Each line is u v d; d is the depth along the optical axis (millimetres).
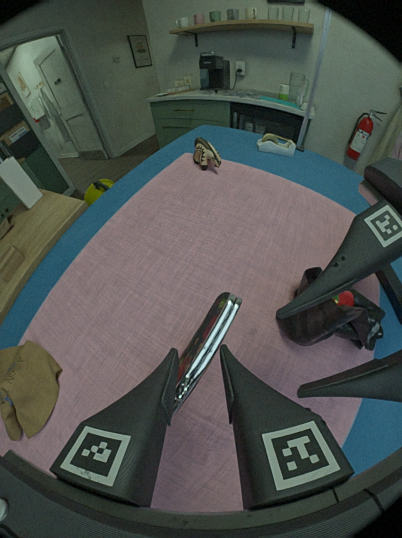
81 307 334
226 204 403
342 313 158
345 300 218
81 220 461
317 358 229
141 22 796
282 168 464
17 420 212
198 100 791
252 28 349
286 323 248
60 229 484
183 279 330
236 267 325
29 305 359
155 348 282
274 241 340
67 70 910
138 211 431
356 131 554
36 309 350
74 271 378
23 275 422
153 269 348
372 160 625
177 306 309
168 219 402
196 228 379
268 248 334
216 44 556
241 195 413
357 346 204
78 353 291
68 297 349
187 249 358
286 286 295
